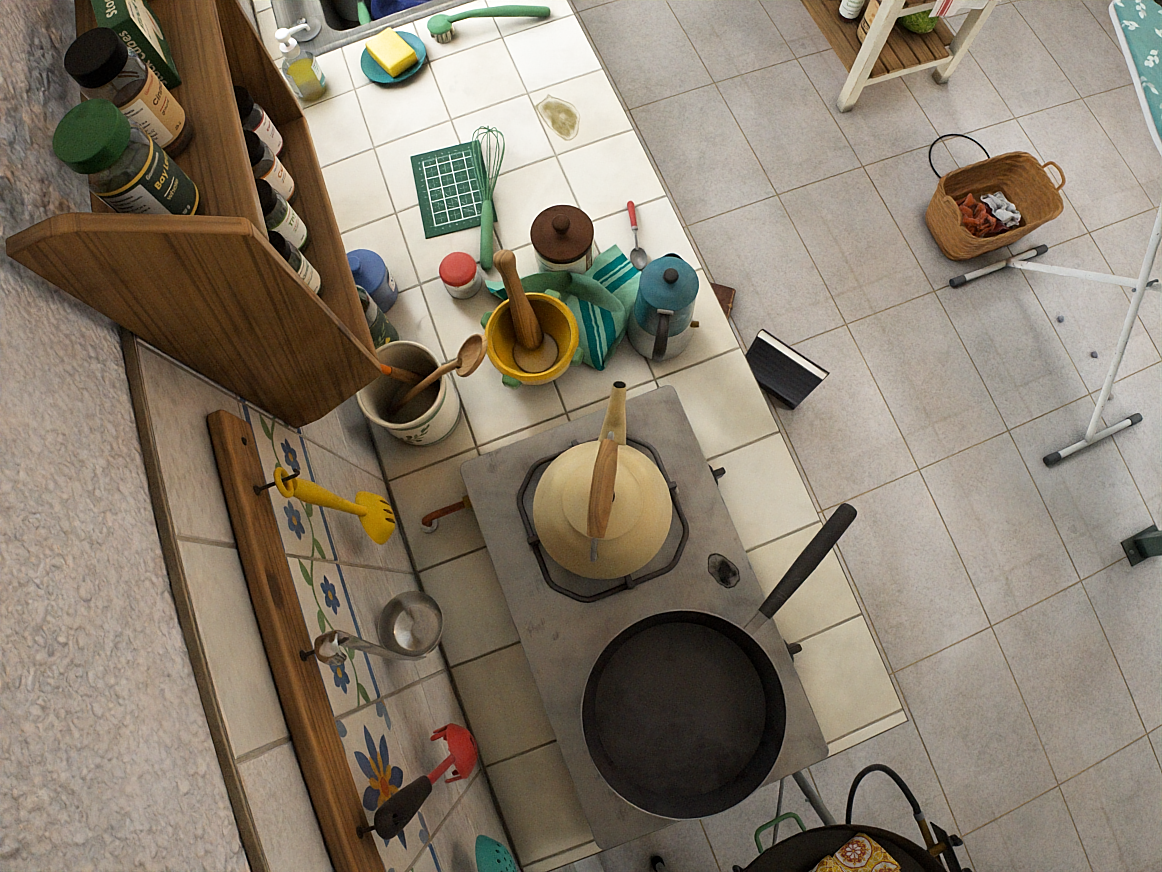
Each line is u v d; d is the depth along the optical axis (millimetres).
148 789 332
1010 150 2236
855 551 1932
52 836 259
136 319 458
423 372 1095
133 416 459
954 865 1161
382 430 1104
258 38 656
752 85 2319
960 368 2052
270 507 569
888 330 2088
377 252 1181
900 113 2279
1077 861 1699
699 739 845
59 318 407
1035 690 1819
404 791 537
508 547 962
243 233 425
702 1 2418
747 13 2400
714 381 1107
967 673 1839
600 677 867
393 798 516
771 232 2178
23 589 302
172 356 525
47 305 398
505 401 1109
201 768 383
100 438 412
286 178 713
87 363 424
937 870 1062
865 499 1966
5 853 232
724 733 846
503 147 1181
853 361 2067
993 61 2331
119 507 405
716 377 1108
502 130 1233
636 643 876
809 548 839
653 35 2383
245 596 504
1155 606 1858
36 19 469
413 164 1219
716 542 955
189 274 439
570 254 1032
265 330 542
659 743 846
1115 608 1863
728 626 849
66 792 279
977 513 1945
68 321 417
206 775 385
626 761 842
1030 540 1921
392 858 563
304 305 532
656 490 834
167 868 319
